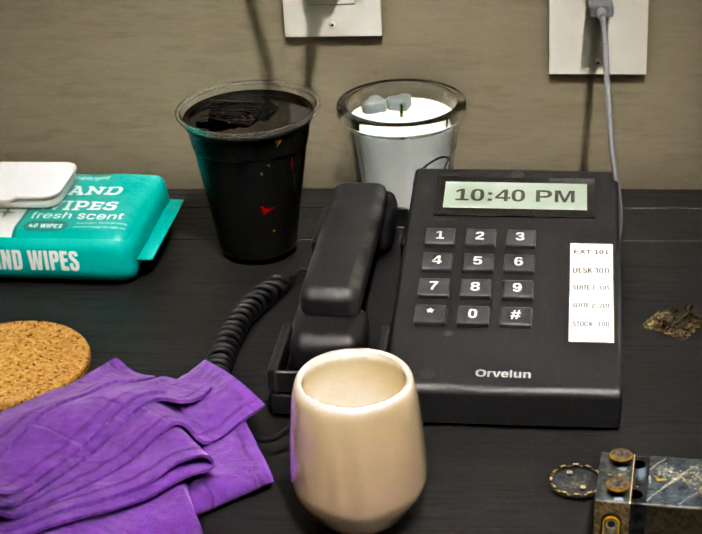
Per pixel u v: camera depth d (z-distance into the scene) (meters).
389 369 0.757
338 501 0.730
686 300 0.956
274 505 0.785
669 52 1.056
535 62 1.071
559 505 0.773
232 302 0.982
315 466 0.728
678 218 1.060
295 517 0.775
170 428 0.798
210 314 0.969
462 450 0.822
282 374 0.840
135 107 1.118
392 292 0.941
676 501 0.704
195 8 1.076
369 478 0.723
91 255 0.997
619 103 1.079
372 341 0.890
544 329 0.862
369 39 1.075
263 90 1.039
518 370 0.837
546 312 0.873
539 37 1.061
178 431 0.797
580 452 0.814
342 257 0.880
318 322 0.849
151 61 1.099
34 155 1.146
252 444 0.814
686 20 1.044
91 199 1.041
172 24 1.084
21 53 1.106
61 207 1.032
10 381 0.895
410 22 1.066
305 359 0.839
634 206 1.080
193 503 0.775
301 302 0.854
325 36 1.077
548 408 0.827
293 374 0.839
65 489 0.762
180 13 1.079
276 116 0.998
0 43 1.104
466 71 1.079
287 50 1.085
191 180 1.143
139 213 1.023
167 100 1.113
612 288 0.885
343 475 0.723
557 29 1.051
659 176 1.103
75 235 0.998
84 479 0.770
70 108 1.124
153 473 0.771
